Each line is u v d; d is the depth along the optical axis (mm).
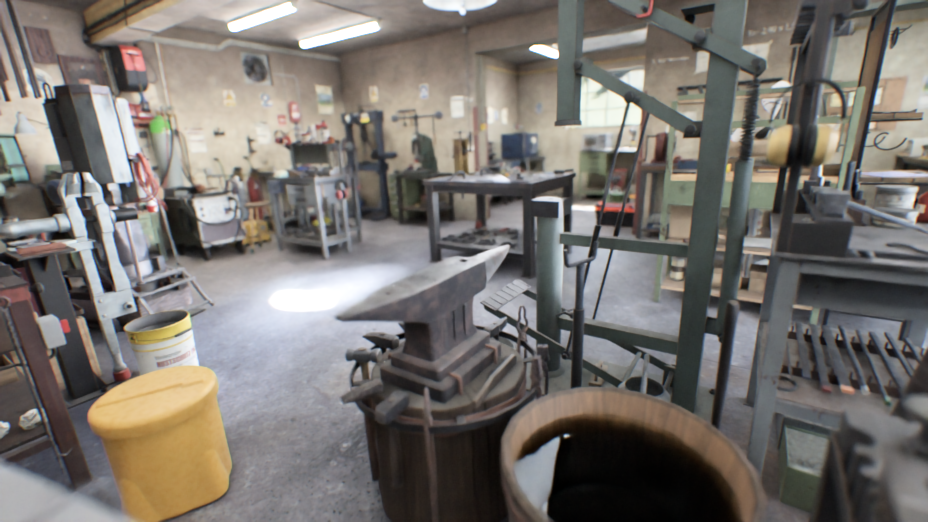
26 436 1464
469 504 1267
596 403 1226
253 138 6036
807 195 1455
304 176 4388
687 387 1763
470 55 5692
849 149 2251
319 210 4382
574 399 1221
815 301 1213
